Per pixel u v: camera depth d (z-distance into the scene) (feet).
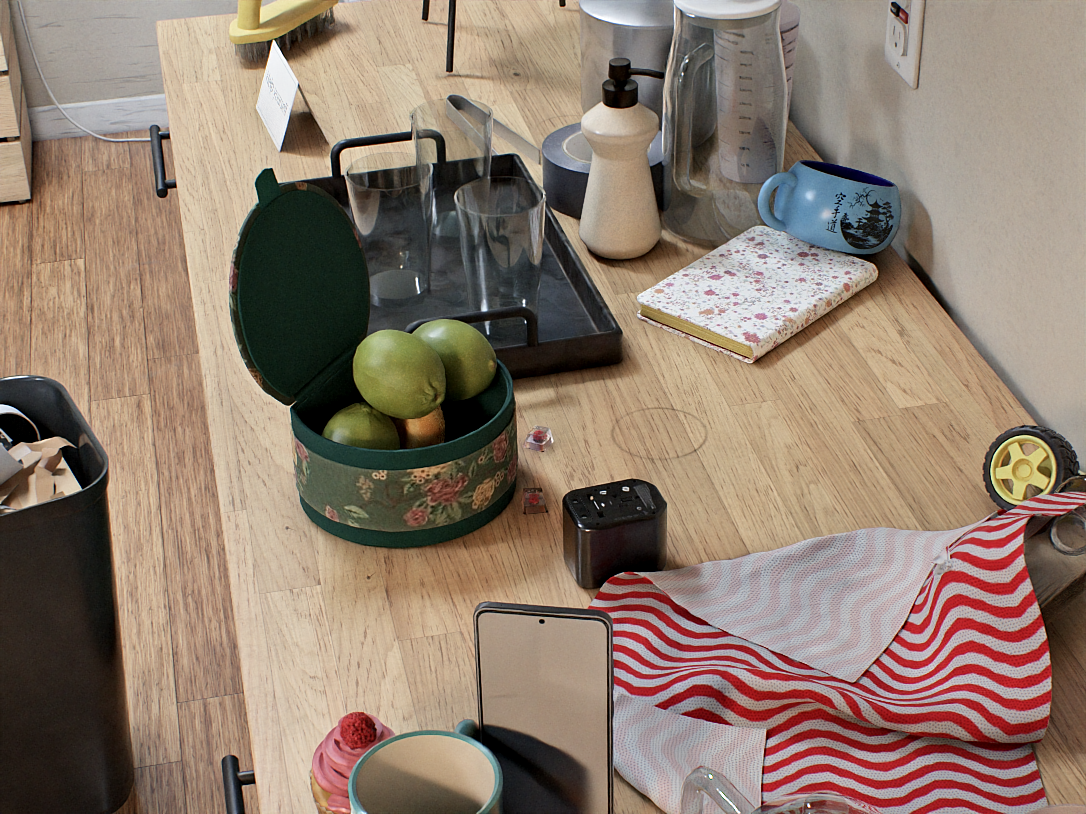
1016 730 3.797
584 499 4.291
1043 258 4.789
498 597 4.277
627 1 6.041
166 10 13.400
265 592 4.312
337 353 4.610
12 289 11.779
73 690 7.459
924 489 4.593
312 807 3.732
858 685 3.988
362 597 4.289
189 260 5.674
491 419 4.732
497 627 3.407
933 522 4.479
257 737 3.906
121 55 13.497
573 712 3.486
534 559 4.393
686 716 3.892
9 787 7.550
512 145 6.303
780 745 3.844
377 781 3.450
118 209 12.683
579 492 4.315
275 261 4.403
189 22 7.320
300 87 6.211
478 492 4.432
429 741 3.461
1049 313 4.797
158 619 9.002
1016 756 3.802
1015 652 3.882
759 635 4.132
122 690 7.679
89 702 7.528
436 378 4.362
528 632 3.403
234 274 4.292
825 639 4.115
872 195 5.391
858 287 5.381
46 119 13.581
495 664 3.454
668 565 4.363
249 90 6.747
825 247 5.457
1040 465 4.487
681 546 4.423
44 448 7.371
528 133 6.385
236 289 4.299
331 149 6.313
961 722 3.809
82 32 13.354
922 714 3.823
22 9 13.182
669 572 4.279
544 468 4.706
